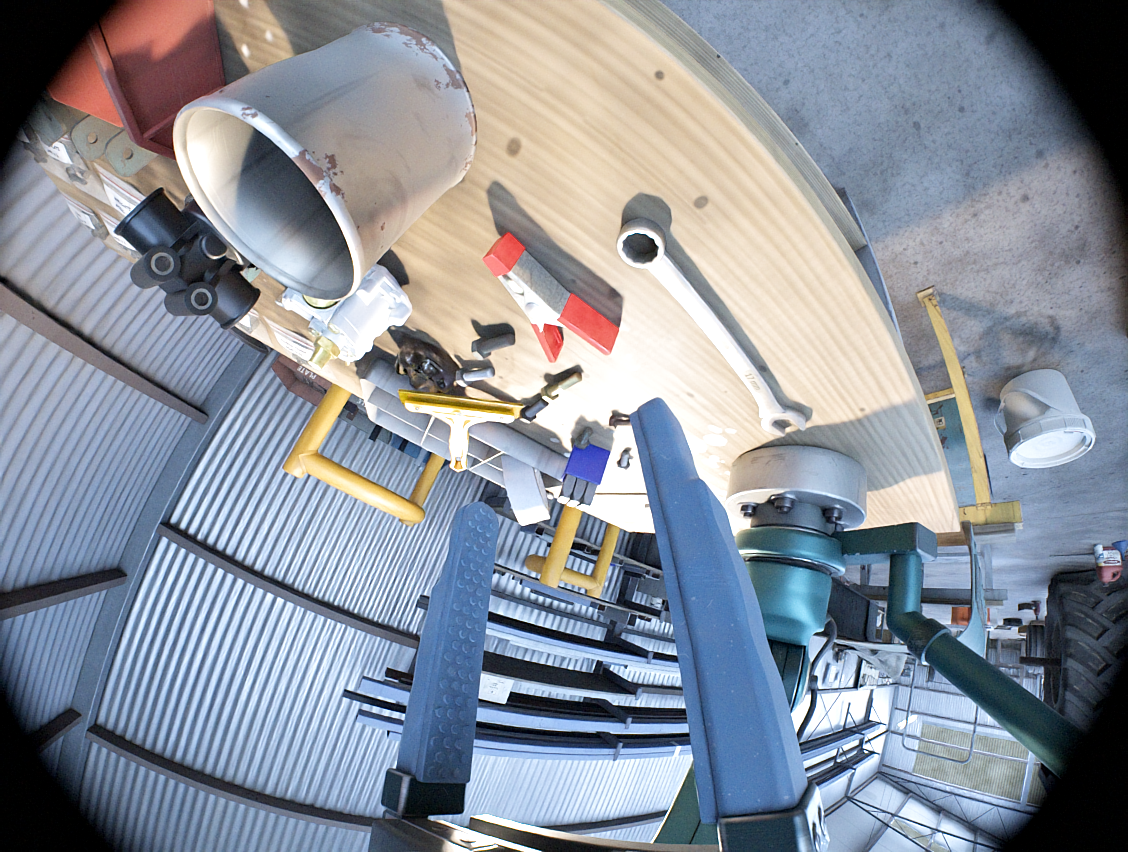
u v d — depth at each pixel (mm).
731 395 261
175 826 944
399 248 236
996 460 1062
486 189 172
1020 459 726
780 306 173
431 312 302
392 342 383
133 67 66
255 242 130
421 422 551
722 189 131
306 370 1729
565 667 2666
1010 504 487
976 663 112
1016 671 4638
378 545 2240
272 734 1532
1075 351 519
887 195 581
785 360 206
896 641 5403
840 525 287
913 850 2993
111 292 782
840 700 5121
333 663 1878
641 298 210
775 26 402
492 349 301
